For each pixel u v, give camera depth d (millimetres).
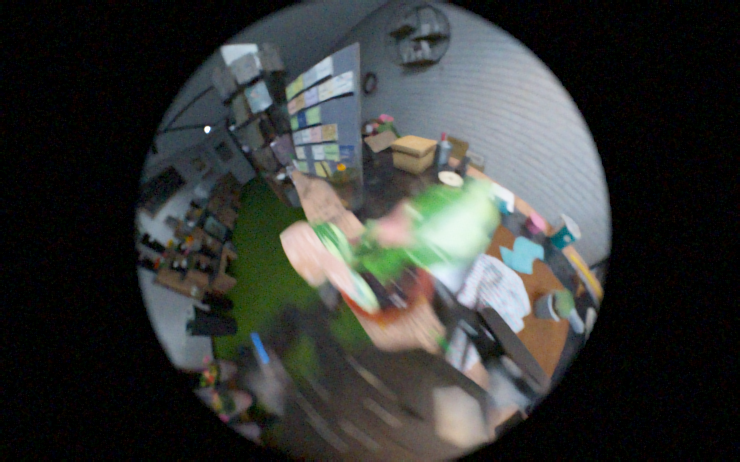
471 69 421
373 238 91
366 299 87
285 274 1326
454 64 475
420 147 402
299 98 340
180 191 1012
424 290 98
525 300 165
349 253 97
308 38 578
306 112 379
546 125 273
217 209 1701
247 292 1230
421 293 100
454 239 72
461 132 909
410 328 221
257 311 1087
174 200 856
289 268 1375
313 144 485
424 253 79
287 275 1318
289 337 63
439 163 528
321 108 349
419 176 484
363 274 122
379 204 424
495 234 290
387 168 547
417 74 768
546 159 395
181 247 732
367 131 1537
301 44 655
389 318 95
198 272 896
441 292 81
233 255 1527
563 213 404
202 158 1749
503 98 413
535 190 579
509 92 347
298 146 548
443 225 77
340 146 410
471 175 455
